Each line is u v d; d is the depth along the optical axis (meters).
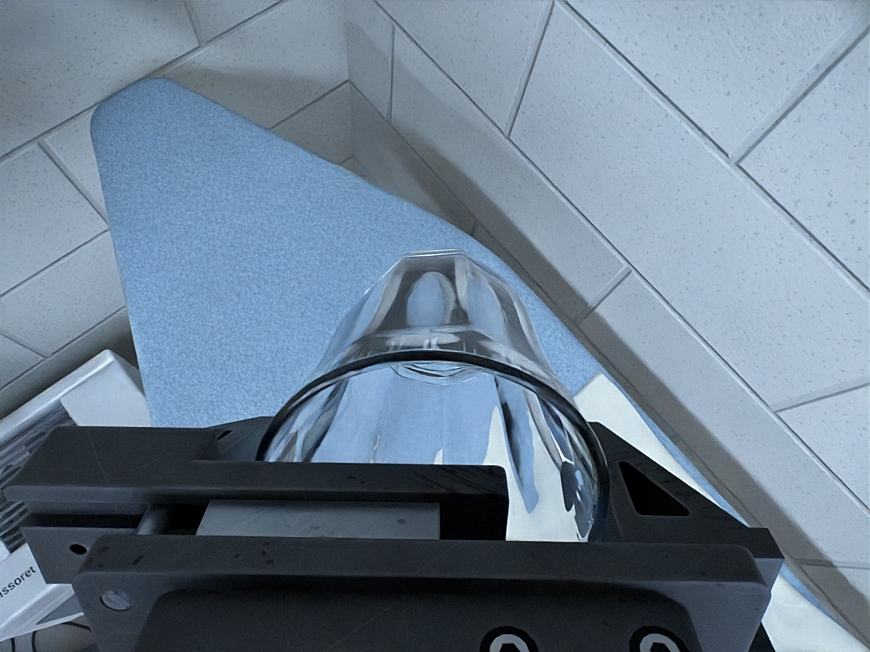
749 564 0.097
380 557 0.097
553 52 0.570
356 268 0.581
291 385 0.542
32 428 0.884
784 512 0.748
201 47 0.718
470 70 0.691
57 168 0.713
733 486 0.806
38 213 0.746
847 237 0.450
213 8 0.687
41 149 0.678
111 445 0.118
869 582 0.699
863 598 0.728
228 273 0.568
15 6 0.544
